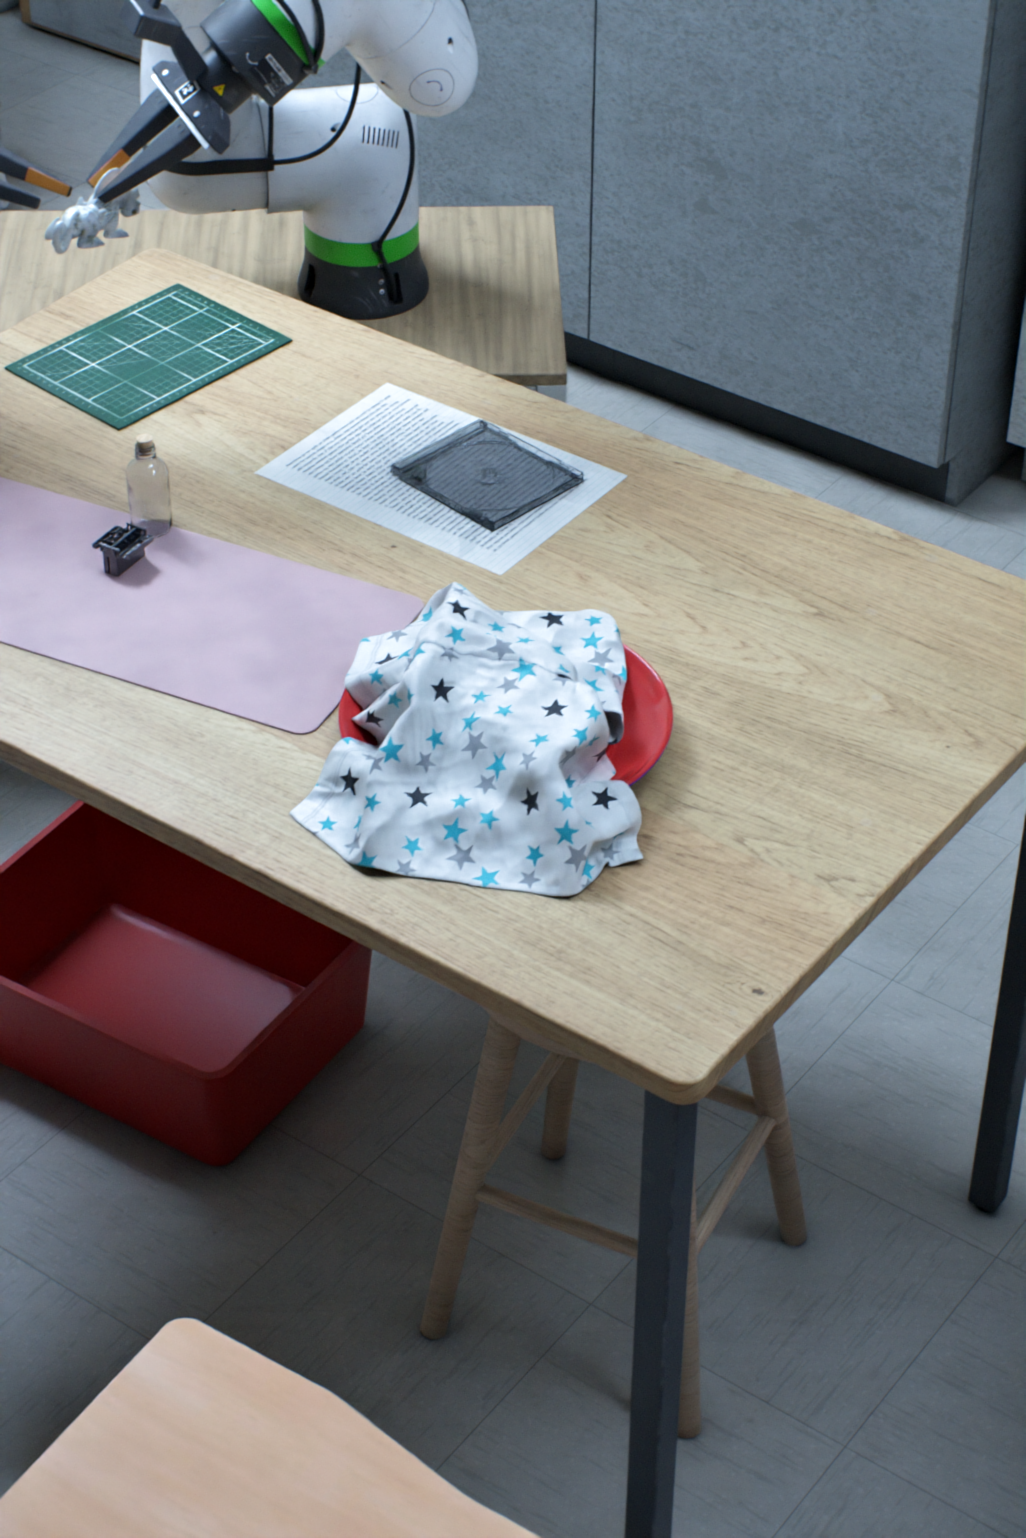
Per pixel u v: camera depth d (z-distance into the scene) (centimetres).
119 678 251.2
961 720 247.2
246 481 276.5
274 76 262.0
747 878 230.7
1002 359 404.3
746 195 395.9
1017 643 256.1
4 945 326.7
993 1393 285.1
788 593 262.1
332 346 296.8
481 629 241.8
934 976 333.1
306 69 262.9
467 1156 275.7
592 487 275.9
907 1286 296.0
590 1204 304.8
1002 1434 281.1
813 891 229.4
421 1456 278.8
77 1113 315.1
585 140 408.3
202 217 353.3
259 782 240.1
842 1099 317.3
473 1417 282.5
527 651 238.9
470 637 239.5
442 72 269.3
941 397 393.3
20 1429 281.1
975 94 365.3
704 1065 213.8
